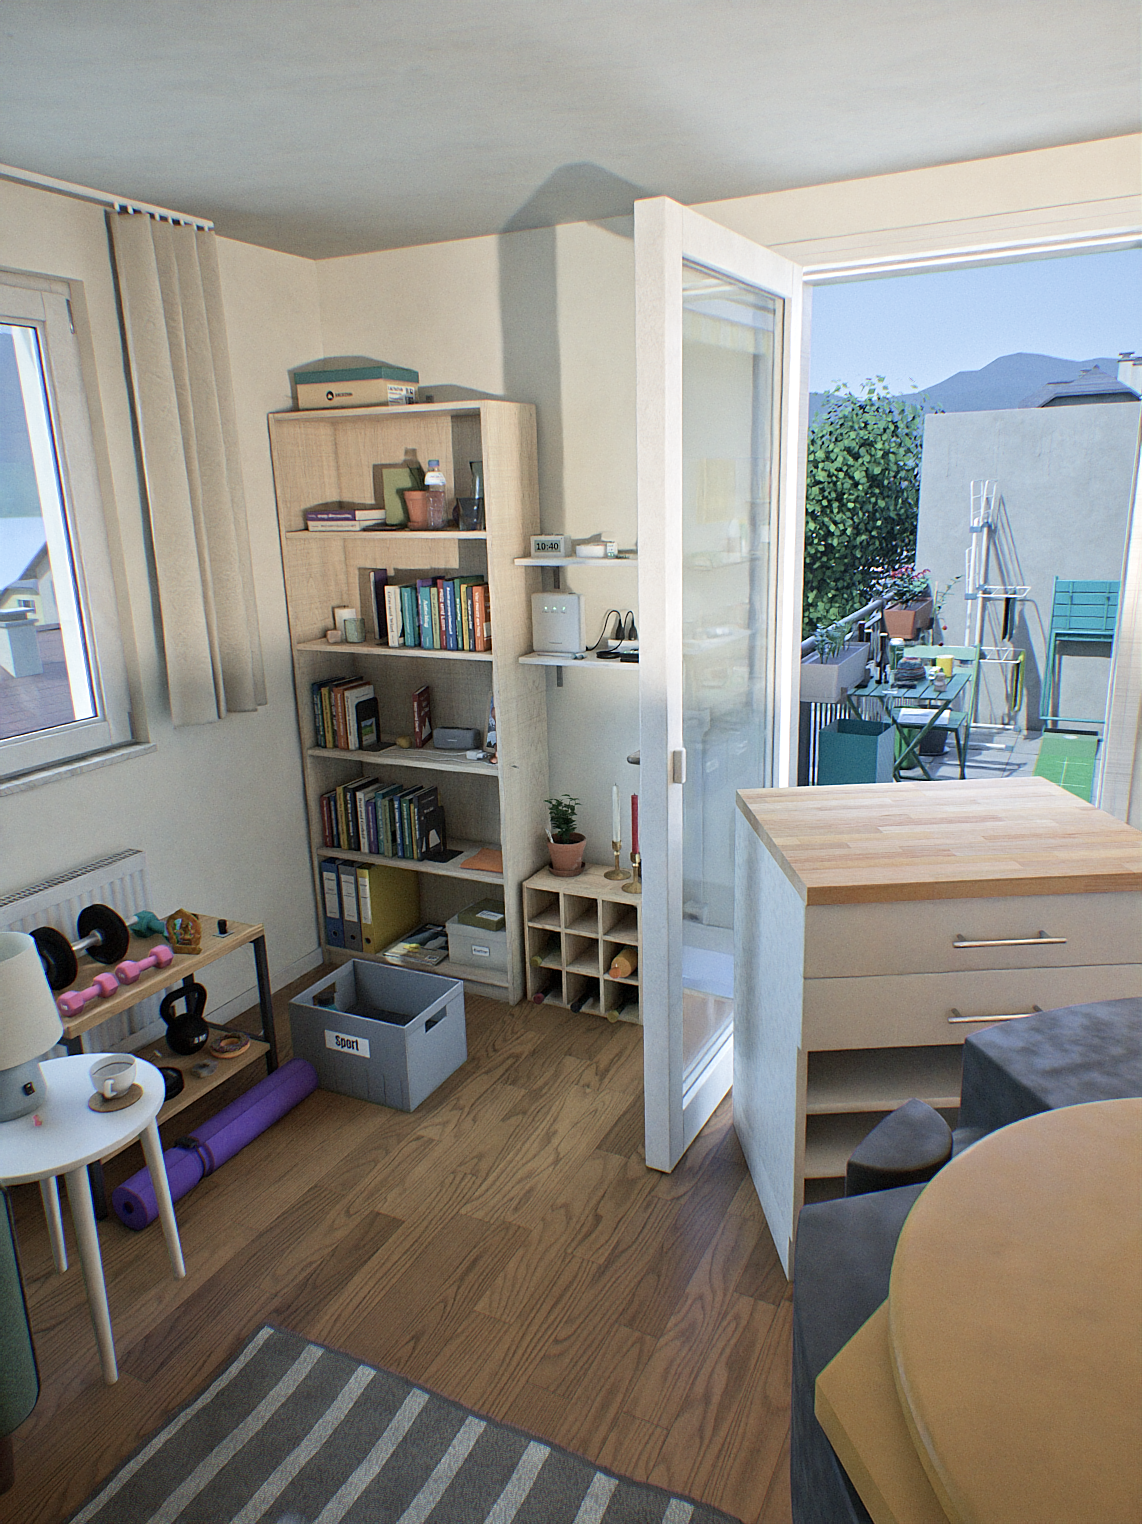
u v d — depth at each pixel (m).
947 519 6.827
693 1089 2.740
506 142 2.338
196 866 3.281
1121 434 6.290
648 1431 1.938
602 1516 1.777
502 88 2.020
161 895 3.168
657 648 2.285
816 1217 0.689
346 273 3.462
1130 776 2.770
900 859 2.101
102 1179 2.527
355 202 2.798
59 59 1.849
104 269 2.807
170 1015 2.909
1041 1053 0.921
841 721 4.597
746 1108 2.641
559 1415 1.975
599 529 3.282
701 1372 2.059
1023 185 2.570
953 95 2.145
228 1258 2.399
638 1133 2.800
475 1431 1.940
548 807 3.582
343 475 3.632
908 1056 2.305
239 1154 2.766
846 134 2.362
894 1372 0.529
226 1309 2.252
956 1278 0.572
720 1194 2.556
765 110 2.188
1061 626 6.601
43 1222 2.540
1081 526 6.499
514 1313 2.214
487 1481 1.843
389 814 3.581
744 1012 2.612
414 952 3.698
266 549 3.423
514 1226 2.468
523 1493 1.822
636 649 3.183
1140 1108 0.717
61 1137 2.014
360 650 3.421
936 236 2.667
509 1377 2.060
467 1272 2.331
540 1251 2.387
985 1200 0.631
